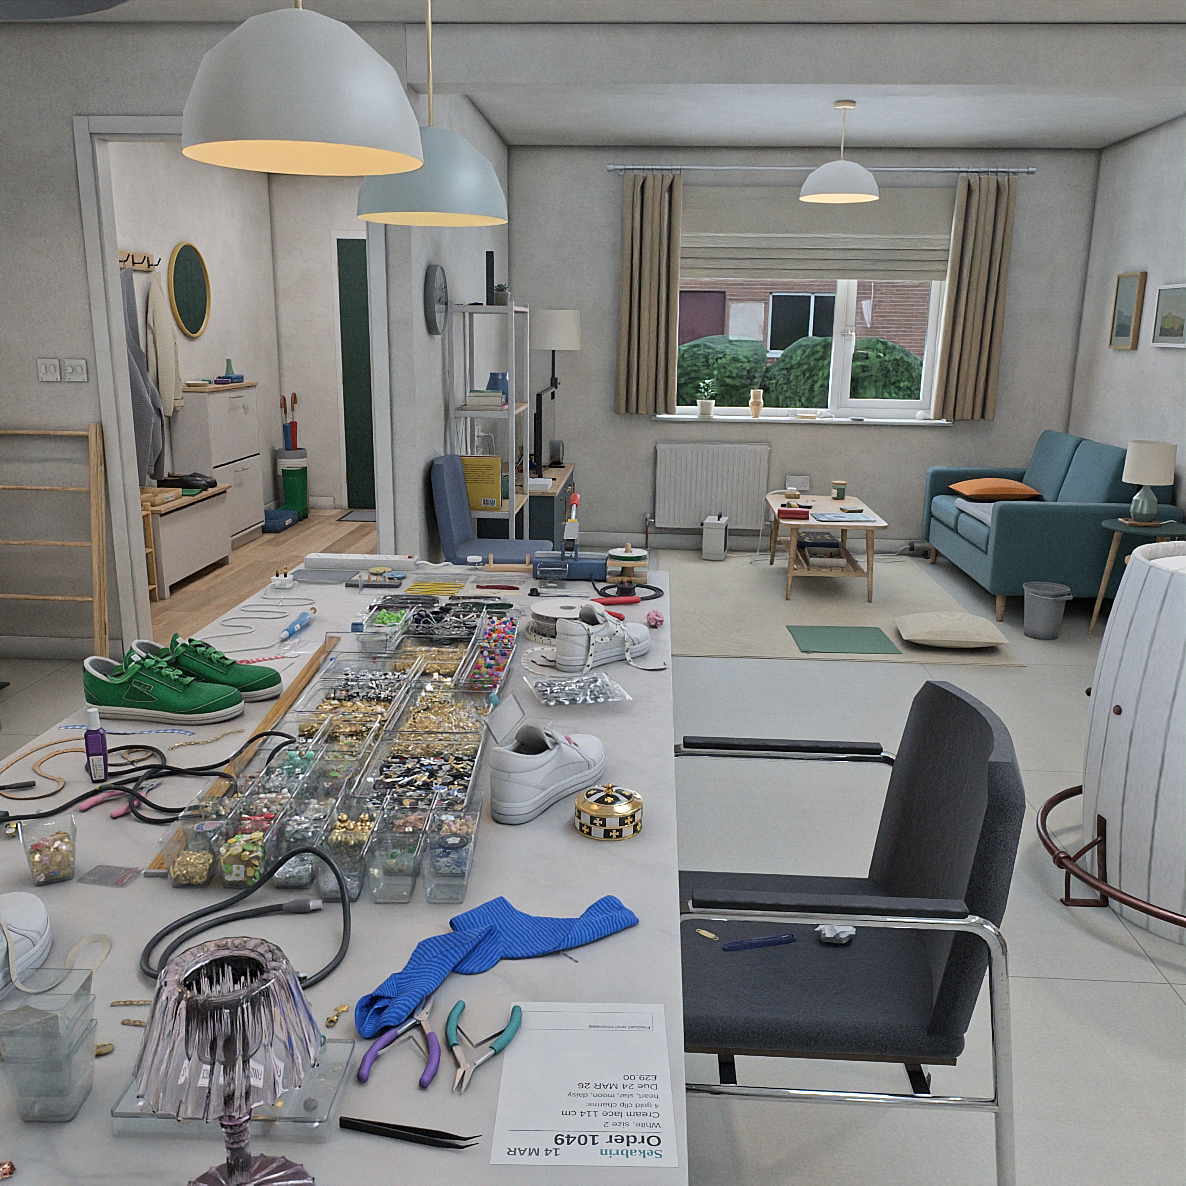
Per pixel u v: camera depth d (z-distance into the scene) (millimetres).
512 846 1363
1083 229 6438
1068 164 6356
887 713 4068
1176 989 2379
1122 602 2625
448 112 4711
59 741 1675
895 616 5420
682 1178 835
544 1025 1015
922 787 1774
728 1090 1457
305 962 1109
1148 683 2494
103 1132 874
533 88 4002
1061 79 3816
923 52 3820
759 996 1556
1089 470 5552
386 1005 1015
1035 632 5078
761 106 5266
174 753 1640
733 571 6370
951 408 6598
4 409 4324
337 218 7820
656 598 2620
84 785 1523
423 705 1818
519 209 6593
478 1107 908
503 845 1365
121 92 4006
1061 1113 1996
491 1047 970
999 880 1419
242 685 1853
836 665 4641
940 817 1702
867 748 1893
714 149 6446
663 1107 910
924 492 6871
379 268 4094
